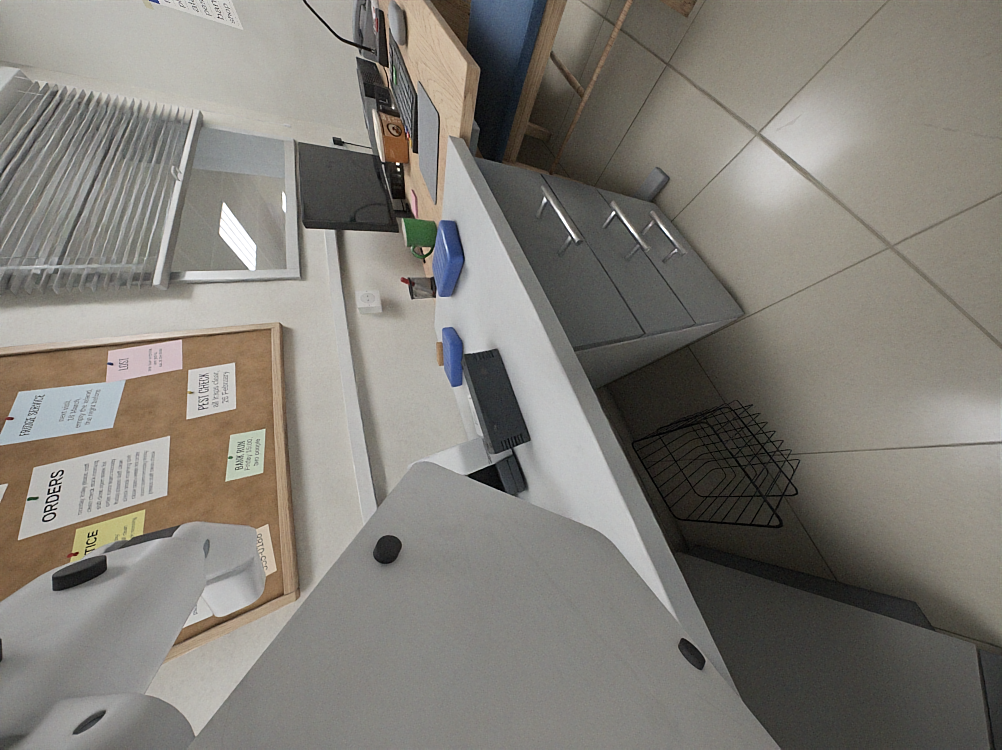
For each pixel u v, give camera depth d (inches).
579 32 31.73
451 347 21.02
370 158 37.31
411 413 28.84
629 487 7.83
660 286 16.92
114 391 19.74
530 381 11.49
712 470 29.14
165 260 24.77
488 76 25.36
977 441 13.87
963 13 11.59
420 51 18.52
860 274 16.63
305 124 45.11
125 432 18.98
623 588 2.10
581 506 9.73
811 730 13.22
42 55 29.95
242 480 20.45
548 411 10.56
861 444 18.17
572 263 13.96
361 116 47.98
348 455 24.70
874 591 18.77
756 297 22.21
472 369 13.05
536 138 44.47
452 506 2.20
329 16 35.85
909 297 15.05
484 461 14.44
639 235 15.48
